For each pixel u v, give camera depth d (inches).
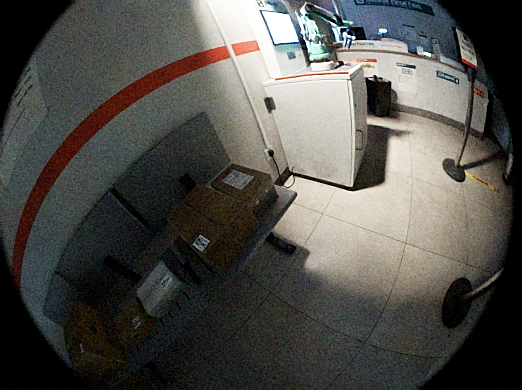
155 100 20.27
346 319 20.45
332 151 36.83
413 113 55.30
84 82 10.18
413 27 36.20
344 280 26.48
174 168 24.70
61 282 9.08
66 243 12.22
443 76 25.16
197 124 25.54
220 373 17.40
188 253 23.73
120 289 20.65
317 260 32.09
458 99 24.03
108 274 17.66
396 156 42.83
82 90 10.48
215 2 18.12
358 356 13.32
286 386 12.93
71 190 13.04
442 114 39.20
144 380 11.78
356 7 60.65
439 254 17.59
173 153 23.90
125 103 16.83
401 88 51.92
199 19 18.51
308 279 29.74
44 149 7.71
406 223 27.69
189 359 20.48
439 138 37.54
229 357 20.58
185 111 24.72
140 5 9.23
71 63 6.48
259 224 22.94
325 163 41.07
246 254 20.68
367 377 8.24
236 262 20.20
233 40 25.58
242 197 21.96
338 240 33.42
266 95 37.40
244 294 31.66
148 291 16.89
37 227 7.02
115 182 18.01
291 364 16.95
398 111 62.02
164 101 21.43
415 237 24.21
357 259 28.37
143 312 15.16
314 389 10.68
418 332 9.47
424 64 31.01
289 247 35.59
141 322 13.12
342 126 30.32
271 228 22.83
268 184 23.76
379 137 52.88
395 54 40.70
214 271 20.09
